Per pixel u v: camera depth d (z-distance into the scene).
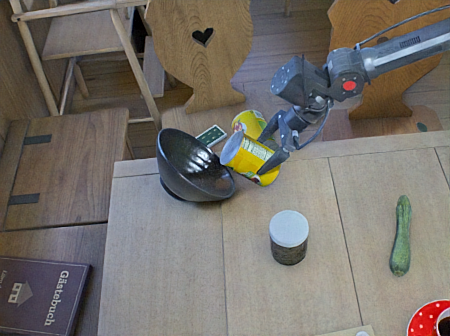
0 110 1.723
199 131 1.656
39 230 1.481
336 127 1.613
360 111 1.604
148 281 1.020
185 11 1.467
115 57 2.291
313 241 1.040
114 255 1.063
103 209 1.505
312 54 2.519
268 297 0.976
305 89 0.892
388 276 0.978
